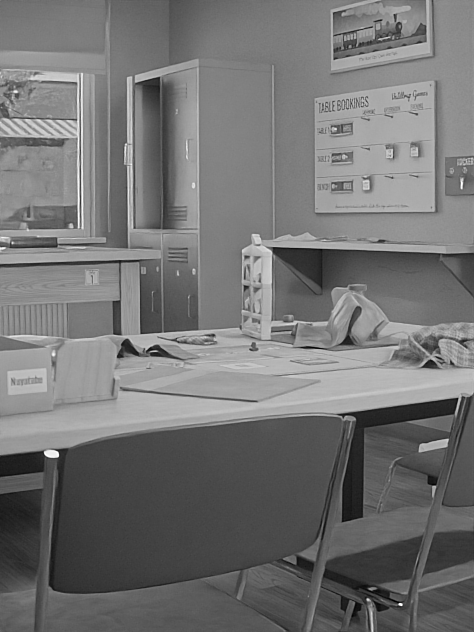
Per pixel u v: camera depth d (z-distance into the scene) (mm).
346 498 2617
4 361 1370
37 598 1114
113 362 1480
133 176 5530
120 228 6287
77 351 1446
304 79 5222
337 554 1727
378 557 1712
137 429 1354
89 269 3435
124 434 1089
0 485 3315
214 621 1434
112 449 1086
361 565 1668
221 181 5307
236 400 1490
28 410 1394
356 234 4946
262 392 1541
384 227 4773
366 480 4065
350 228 4981
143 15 6260
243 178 5376
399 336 2286
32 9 5764
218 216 5312
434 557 1708
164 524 1154
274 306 5534
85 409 1423
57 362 1438
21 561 3075
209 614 1460
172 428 1114
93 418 1359
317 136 5122
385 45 4666
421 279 4582
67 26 5886
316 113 5119
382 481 4045
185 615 1458
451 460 1430
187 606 1492
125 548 1142
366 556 1717
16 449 1265
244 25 5655
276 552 1261
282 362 1868
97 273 3451
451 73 4345
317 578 1317
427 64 4465
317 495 1264
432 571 1636
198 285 5294
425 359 1781
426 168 4482
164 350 1972
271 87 5428
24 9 5739
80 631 1395
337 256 5077
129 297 3510
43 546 1089
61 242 5992
